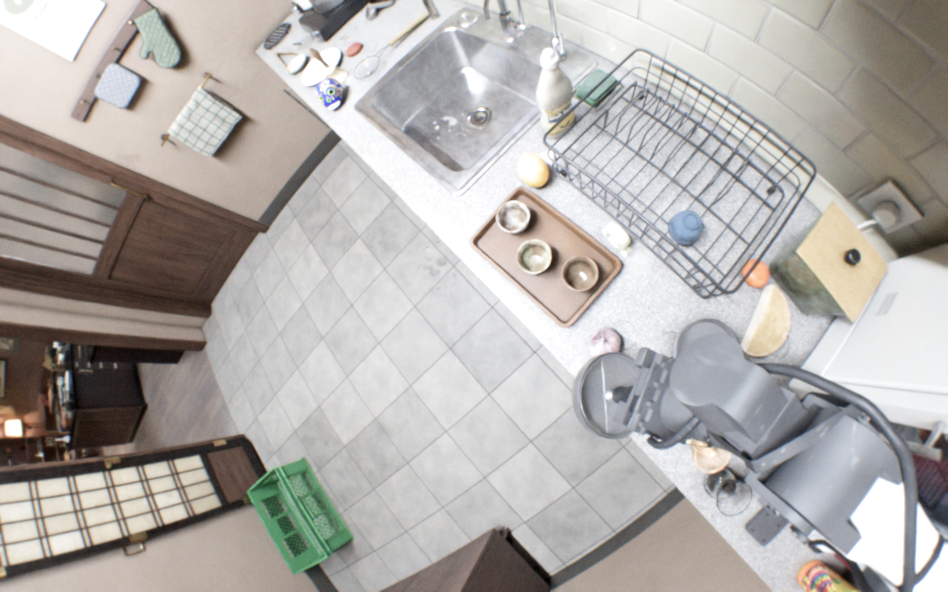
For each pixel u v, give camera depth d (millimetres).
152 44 911
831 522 96
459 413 1515
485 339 1544
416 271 1738
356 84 932
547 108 568
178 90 1183
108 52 801
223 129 1454
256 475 1757
